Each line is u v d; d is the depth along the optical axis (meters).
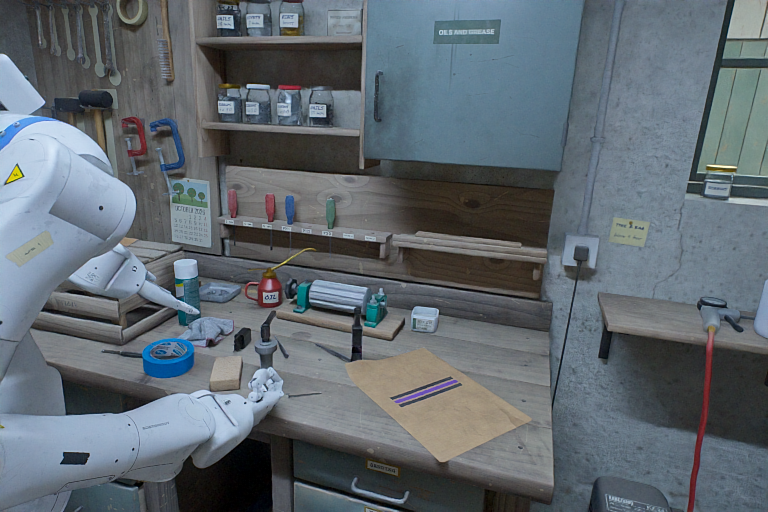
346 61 1.431
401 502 0.932
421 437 0.933
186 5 1.509
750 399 1.322
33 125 0.481
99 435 0.539
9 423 0.457
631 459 1.471
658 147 1.236
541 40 1.049
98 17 1.620
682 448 1.414
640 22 1.180
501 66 1.087
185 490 1.415
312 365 1.189
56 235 0.440
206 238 1.716
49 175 0.427
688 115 1.198
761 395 1.311
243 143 1.610
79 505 1.321
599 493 1.288
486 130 1.133
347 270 1.583
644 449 1.451
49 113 1.794
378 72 1.146
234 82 1.562
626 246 1.321
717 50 1.270
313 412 1.003
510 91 1.095
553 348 1.458
